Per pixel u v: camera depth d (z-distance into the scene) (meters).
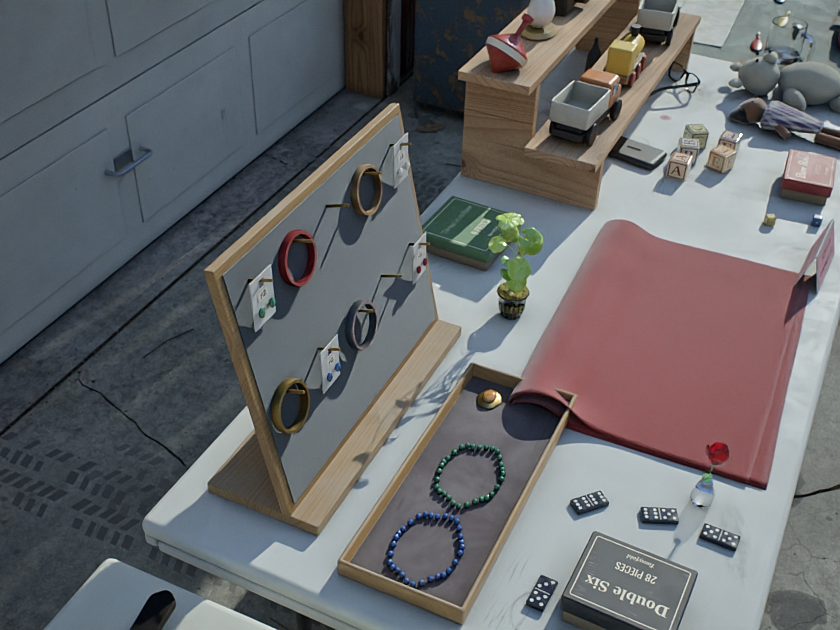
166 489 2.329
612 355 1.589
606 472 1.402
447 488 1.364
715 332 1.643
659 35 2.228
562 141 1.898
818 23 2.742
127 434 2.464
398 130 1.436
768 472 1.406
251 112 3.399
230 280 1.131
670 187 2.010
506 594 1.239
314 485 1.346
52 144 2.579
